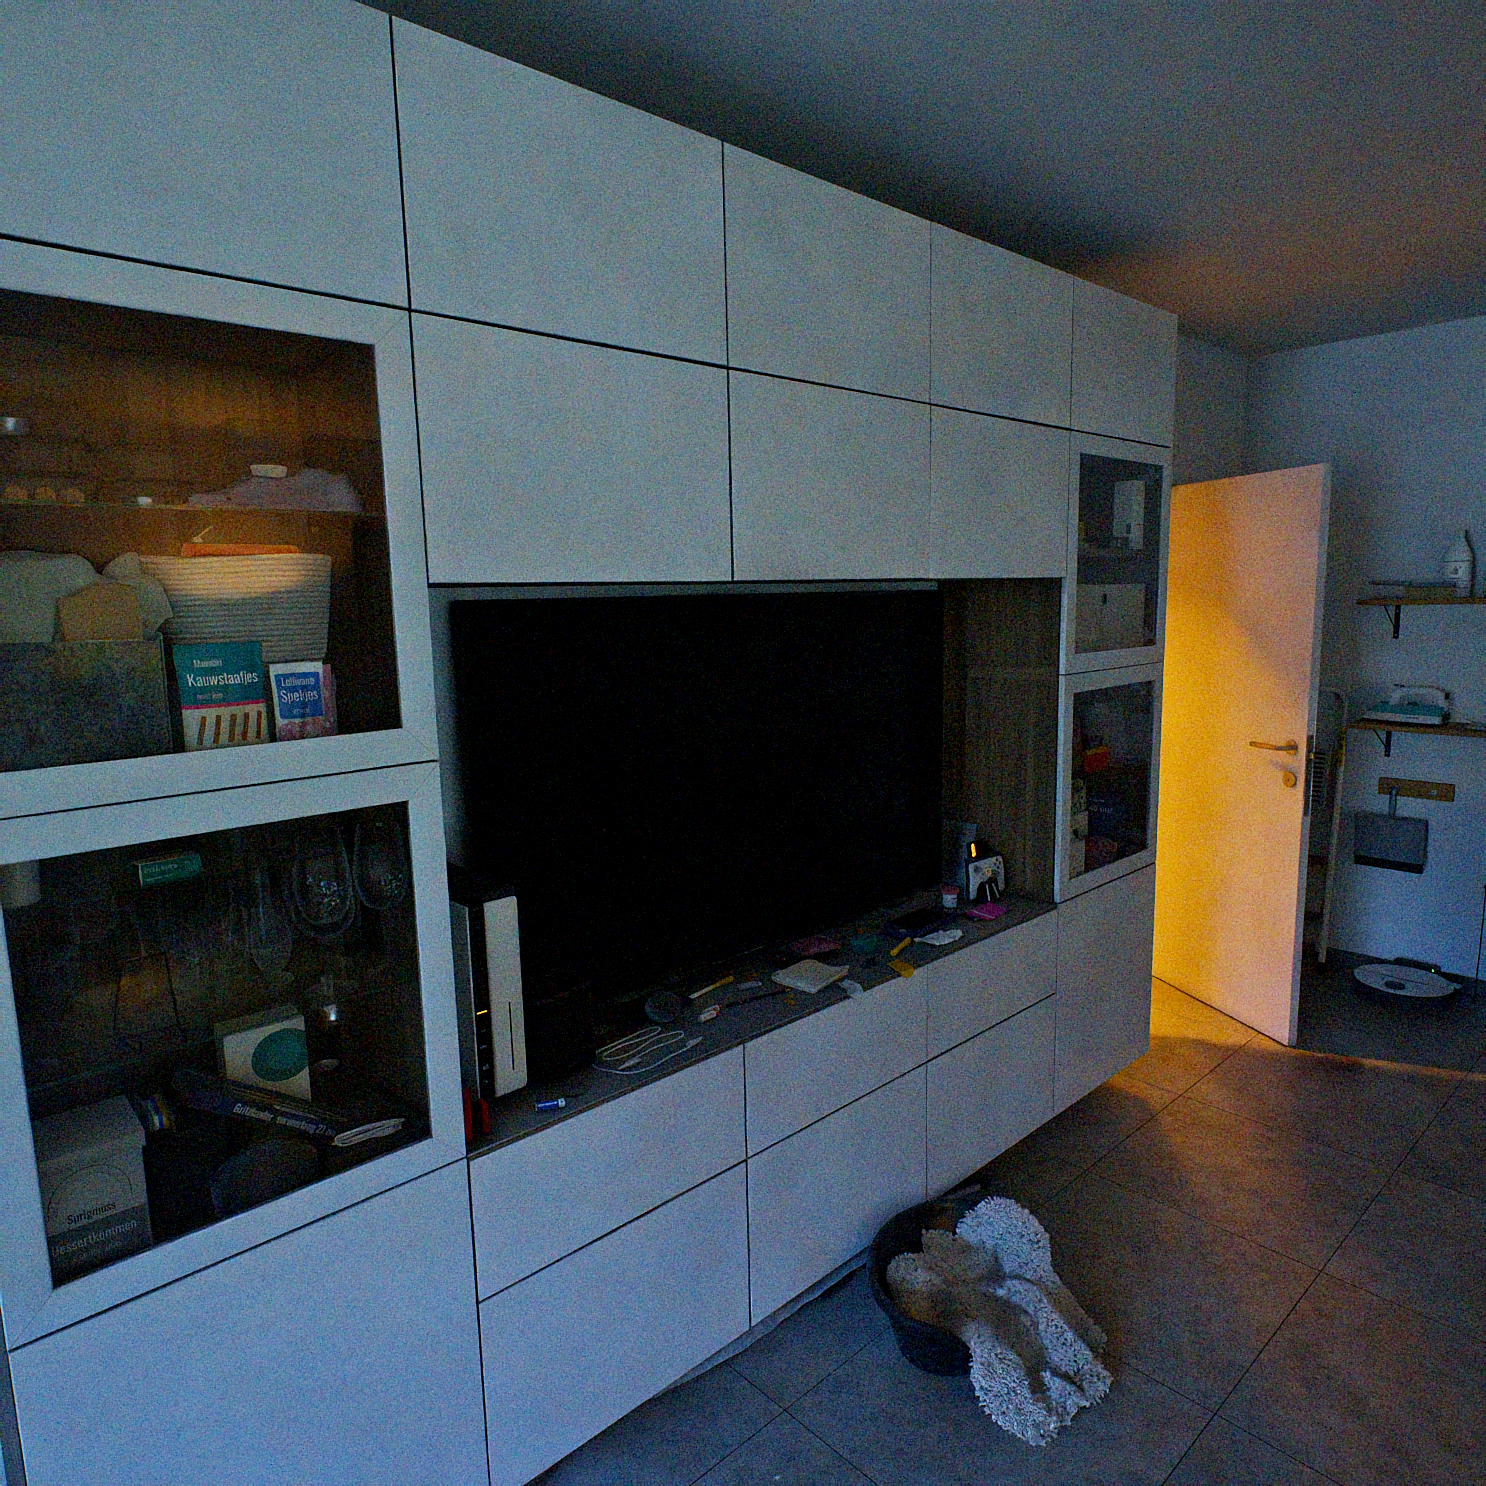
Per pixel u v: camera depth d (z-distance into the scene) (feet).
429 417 4.747
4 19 3.557
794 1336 7.353
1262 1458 6.241
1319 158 7.552
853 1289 7.834
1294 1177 9.177
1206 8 5.549
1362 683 13.615
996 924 8.706
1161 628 10.121
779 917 8.006
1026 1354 6.882
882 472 6.990
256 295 4.191
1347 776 13.883
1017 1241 7.601
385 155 4.496
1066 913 9.342
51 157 3.684
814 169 7.545
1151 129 7.009
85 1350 4.126
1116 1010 10.233
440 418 4.784
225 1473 4.560
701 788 7.315
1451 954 13.228
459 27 5.570
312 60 4.255
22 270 3.656
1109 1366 7.003
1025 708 9.242
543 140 5.013
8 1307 3.926
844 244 6.531
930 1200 8.253
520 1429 5.656
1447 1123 10.028
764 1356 7.167
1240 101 6.630
